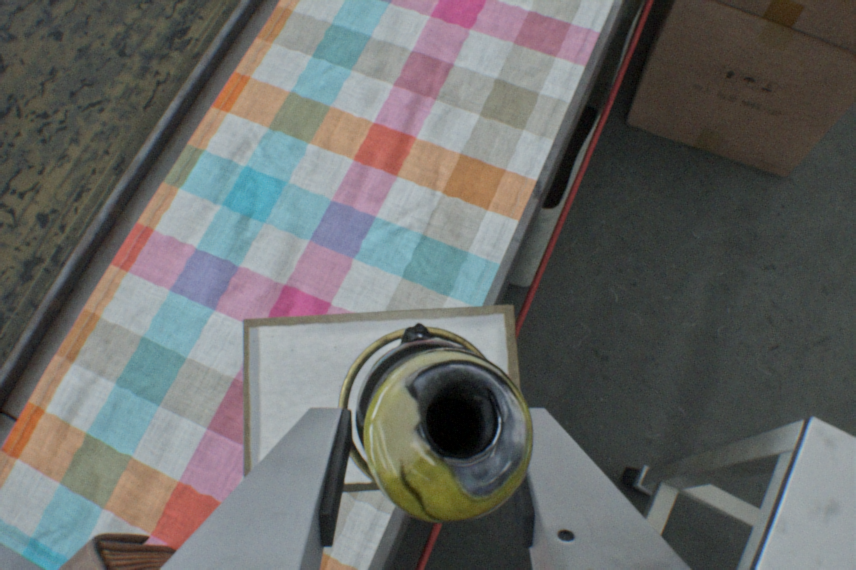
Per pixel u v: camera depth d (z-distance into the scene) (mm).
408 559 1094
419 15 547
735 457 689
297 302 462
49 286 473
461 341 152
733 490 1115
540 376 1195
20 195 501
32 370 451
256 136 511
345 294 463
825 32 963
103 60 544
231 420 434
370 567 401
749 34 1038
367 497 414
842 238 1272
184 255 477
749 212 1297
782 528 522
